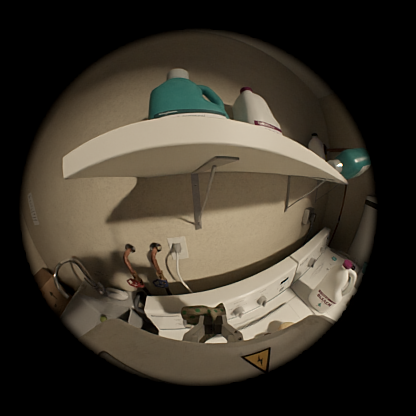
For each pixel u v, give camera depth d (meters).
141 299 0.351
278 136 0.051
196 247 0.387
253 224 0.408
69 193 0.219
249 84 0.215
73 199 0.232
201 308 0.082
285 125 0.297
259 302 0.240
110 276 0.367
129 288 0.412
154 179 0.291
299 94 0.222
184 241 0.363
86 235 0.285
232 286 0.289
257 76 0.193
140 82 0.161
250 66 0.164
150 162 0.075
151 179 0.289
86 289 0.293
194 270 0.426
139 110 0.209
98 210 0.275
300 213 0.481
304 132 0.322
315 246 0.325
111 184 0.264
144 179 0.285
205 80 0.200
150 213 0.318
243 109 0.169
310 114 0.282
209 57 0.141
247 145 0.051
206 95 0.162
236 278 0.517
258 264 0.519
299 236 0.566
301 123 0.301
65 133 0.129
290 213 0.451
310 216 0.452
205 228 0.369
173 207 0.326
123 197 0.286
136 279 0.303
